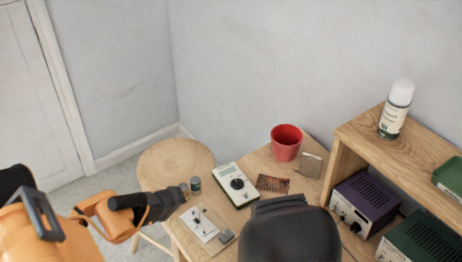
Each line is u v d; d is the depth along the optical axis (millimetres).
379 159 1069
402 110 1044
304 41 1433
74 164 2399
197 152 1836
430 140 1115
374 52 1211
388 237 1162
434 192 997
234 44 1798
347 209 1285
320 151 1540
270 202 1109
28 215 554
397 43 1136
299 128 1622
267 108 1792
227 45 1848
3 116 1995
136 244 2098
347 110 1399
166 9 2178
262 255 973
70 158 2358
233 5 1687
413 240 1155
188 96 2420
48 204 568
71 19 1914
